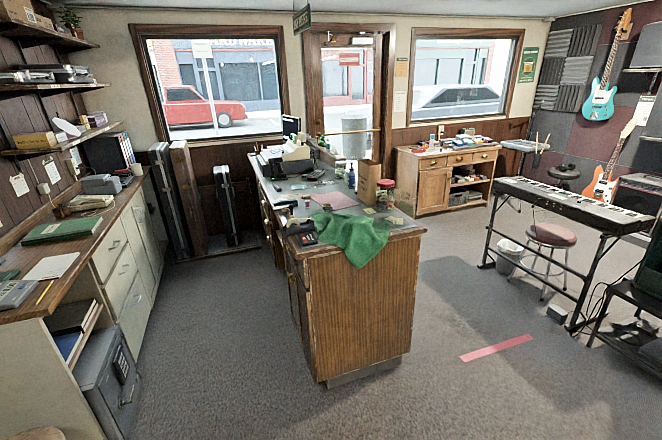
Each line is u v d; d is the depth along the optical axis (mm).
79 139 1873
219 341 2135
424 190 3628
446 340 2077
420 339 2092
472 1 2818
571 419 1583
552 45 3941
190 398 1758
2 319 1071
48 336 1149
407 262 1592
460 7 3060
